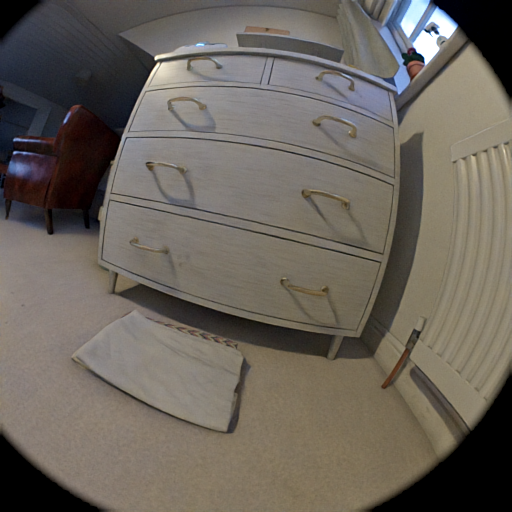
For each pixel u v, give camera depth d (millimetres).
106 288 539
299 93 372
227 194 415
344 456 109
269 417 223
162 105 433
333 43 674
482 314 81
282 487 72
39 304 293
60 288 411
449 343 132
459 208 178
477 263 120
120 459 78
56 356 195
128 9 611
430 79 215
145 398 196
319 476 81
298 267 397
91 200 1287
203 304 434
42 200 750
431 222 338
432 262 313
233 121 404
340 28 583
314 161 380
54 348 209
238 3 712
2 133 1622
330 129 368
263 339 497
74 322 315
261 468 113
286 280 390
